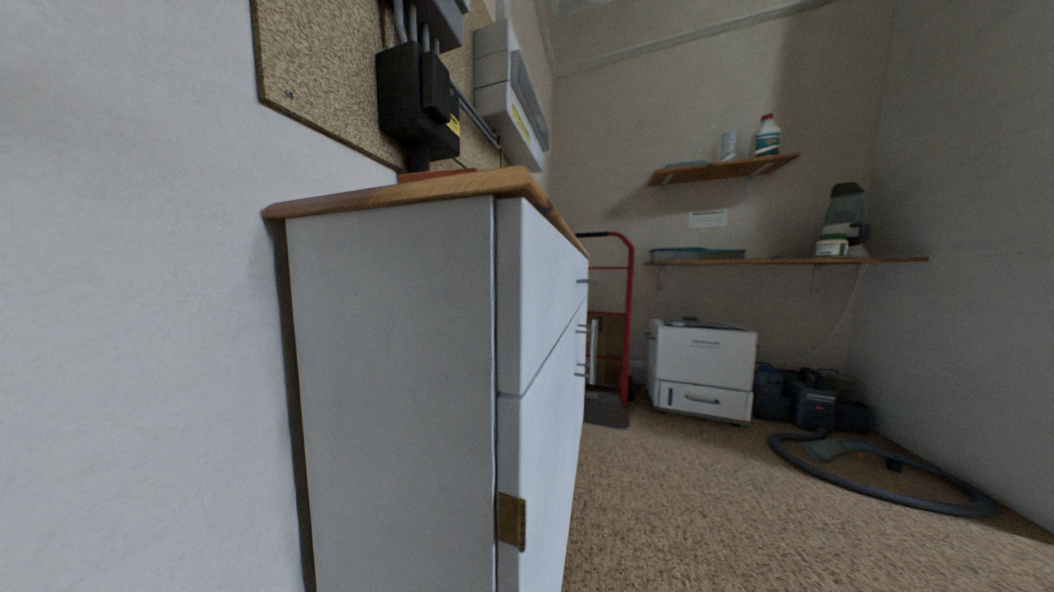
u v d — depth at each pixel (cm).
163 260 18.5
